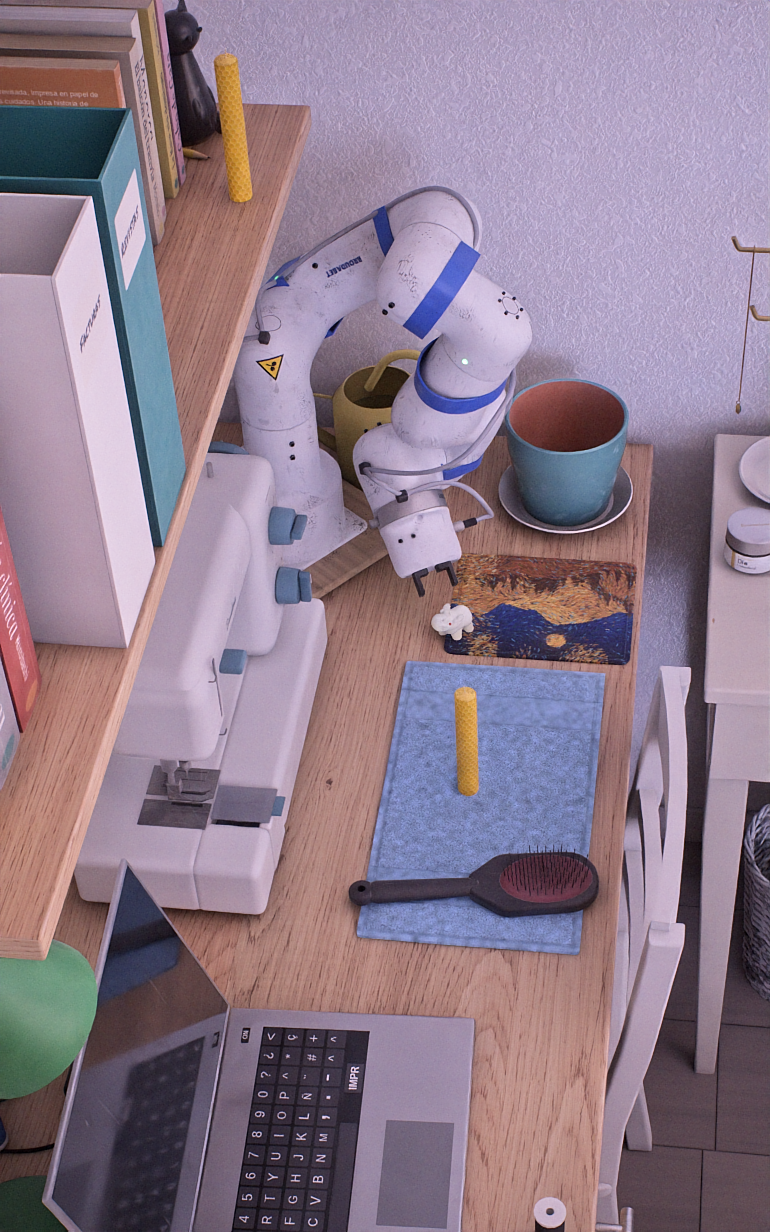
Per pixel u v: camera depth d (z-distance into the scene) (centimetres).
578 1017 182.2
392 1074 177.3
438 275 196.0
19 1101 178.2
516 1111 175.5
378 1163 171.1
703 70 207.2
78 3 171.4
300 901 192.8
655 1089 262.4
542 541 227.9
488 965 186.6
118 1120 158.7
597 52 207.3
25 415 128.2
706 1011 253.7
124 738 181.2
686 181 216.6
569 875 190.8
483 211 222.4
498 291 198.7
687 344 231.4
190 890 188.7
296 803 201.6
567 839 196.4
